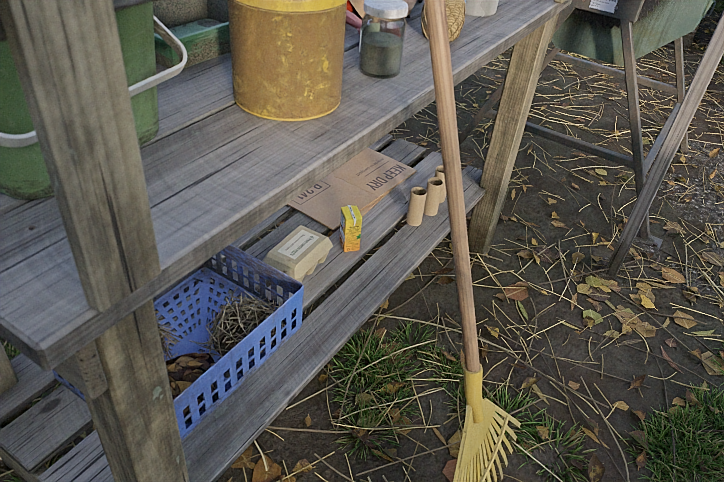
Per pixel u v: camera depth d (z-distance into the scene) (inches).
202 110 32.44
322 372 59.14
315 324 50.16
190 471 39.04
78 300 20.76
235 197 26.35
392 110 34.38
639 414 57.88
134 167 18.83
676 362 64.19
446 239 77.38
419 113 105.86
